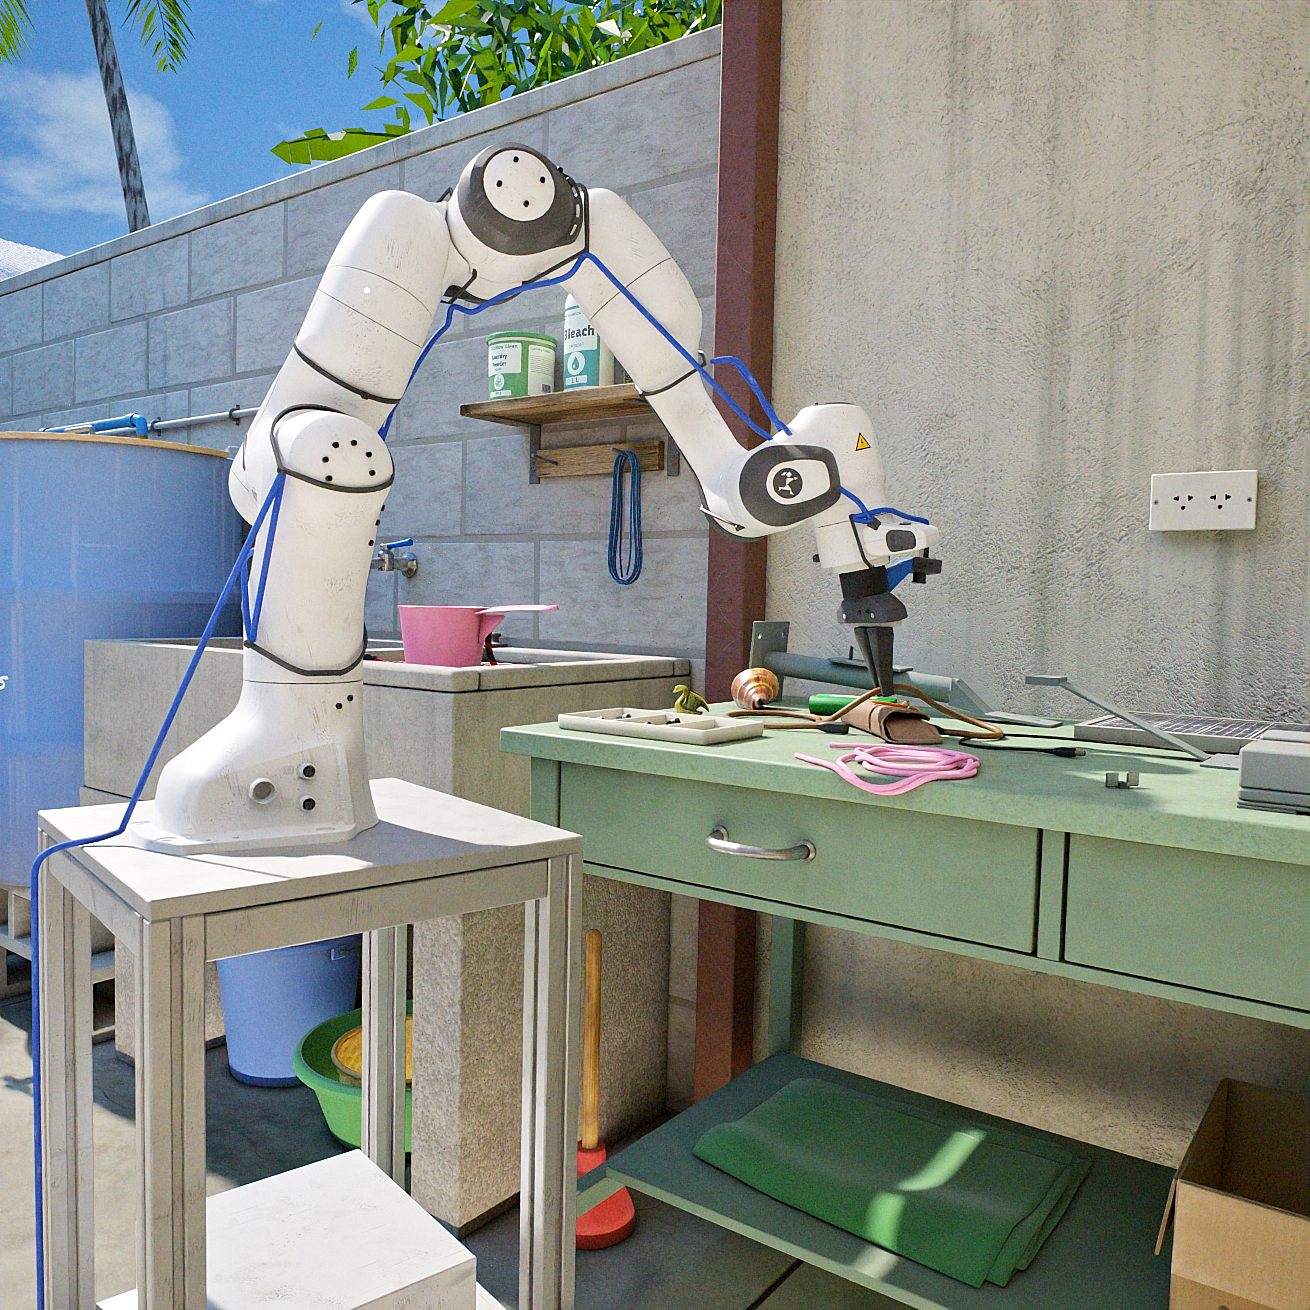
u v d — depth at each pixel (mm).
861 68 1625
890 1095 1524
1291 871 778
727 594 1680
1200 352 1363
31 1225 1499
